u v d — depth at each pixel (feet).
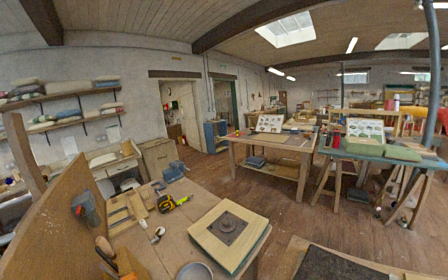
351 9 4.378
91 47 4.445
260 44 10.587
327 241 2.854
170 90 15.532
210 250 1.093
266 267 2.605
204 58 10.369
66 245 0.445
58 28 2.607
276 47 11.327
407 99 11.092
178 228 1.523
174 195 2.253
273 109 17.990
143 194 2.114
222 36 7.185
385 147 2.585
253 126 8.421
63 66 3.622
